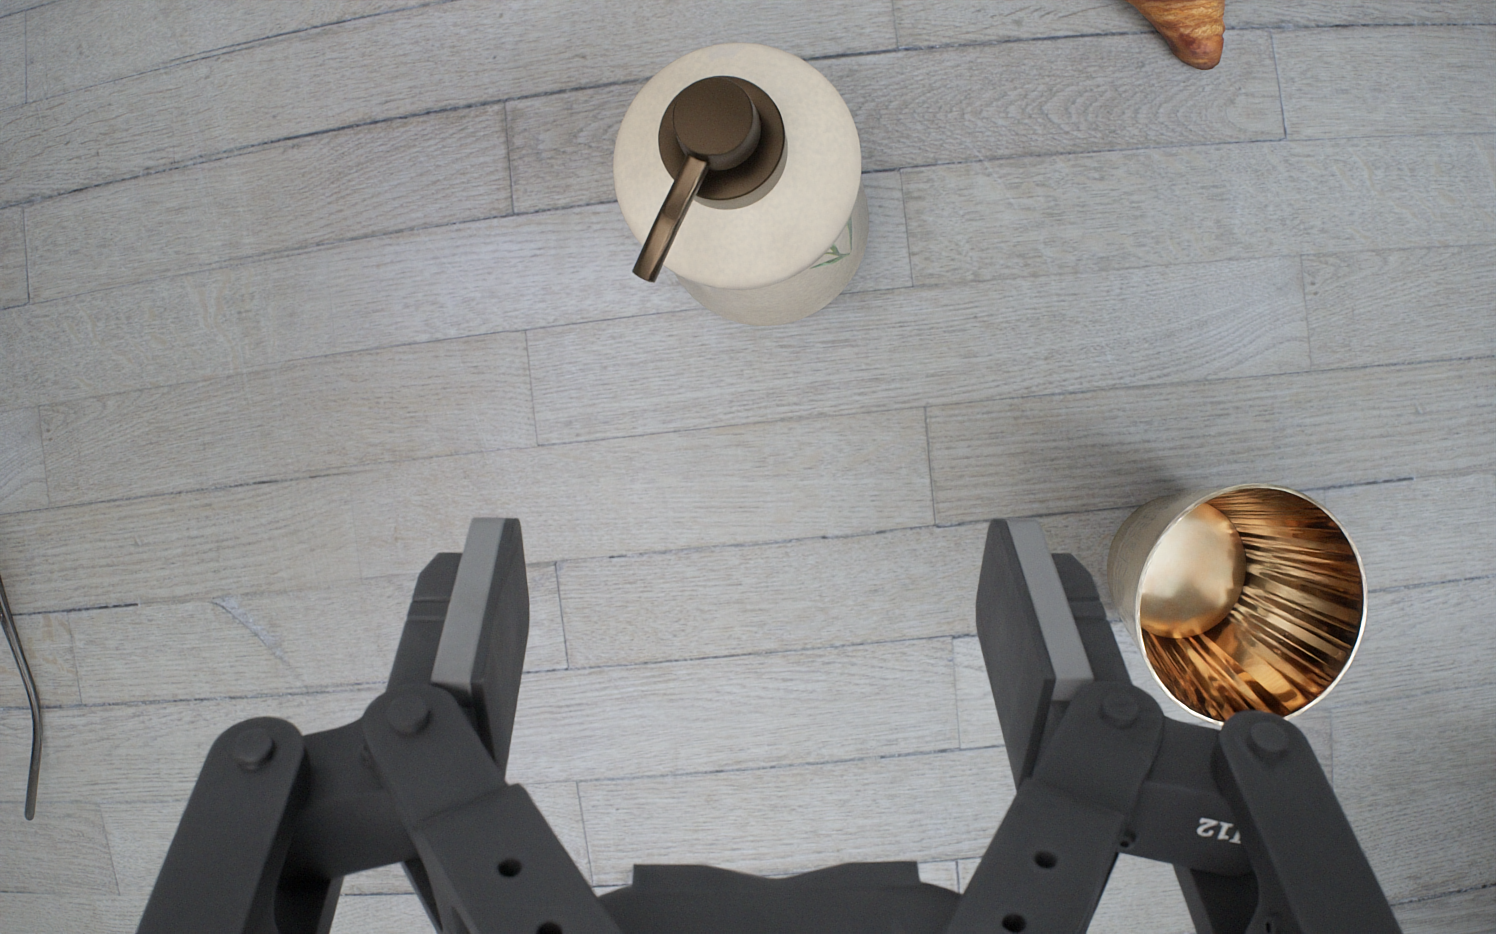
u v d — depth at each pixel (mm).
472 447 453
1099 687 149
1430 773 441
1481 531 433
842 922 121
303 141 448
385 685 463
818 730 454
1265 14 422
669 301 444
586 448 451
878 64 433
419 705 140
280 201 450
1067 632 159
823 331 442
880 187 436
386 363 453
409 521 457
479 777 134
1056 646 157
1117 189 431
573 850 464
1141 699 148
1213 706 367
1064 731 143
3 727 477
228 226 452
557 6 438
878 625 450
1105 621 167
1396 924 119
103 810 477
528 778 463
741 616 452
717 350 445
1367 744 442
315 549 460
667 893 124
